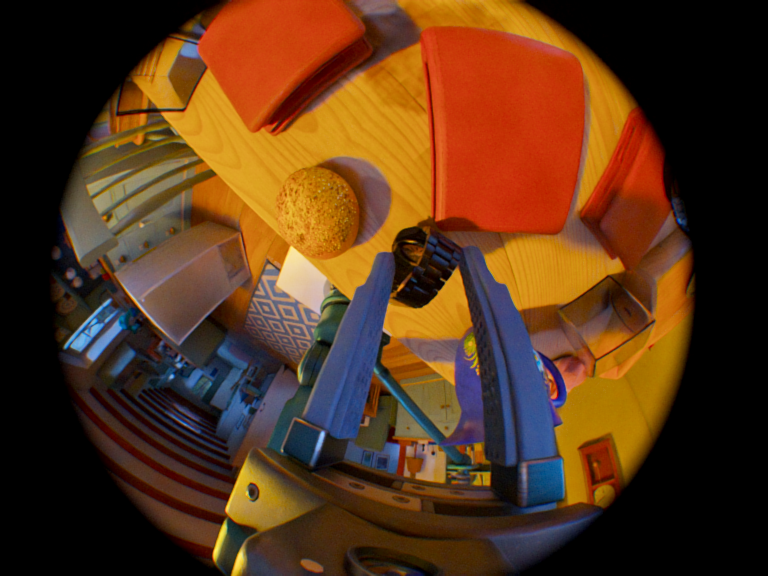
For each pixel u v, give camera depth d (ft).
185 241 2.552
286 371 9.737
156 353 4.948
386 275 0.283
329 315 0.829
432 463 4.435
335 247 0.382
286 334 6.407
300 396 0.570
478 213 0.261
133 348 3.900
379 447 5.758
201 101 0.214
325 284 1.087
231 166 0.359
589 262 0.309
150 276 1.667
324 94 0.235
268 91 0.171
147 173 1.381
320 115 0.267
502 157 0.191
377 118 0.261
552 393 0.618
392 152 0.303
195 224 3.591
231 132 0.291
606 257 0.274
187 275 2.299
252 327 6.940
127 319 3.023
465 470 0.734
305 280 1.312
